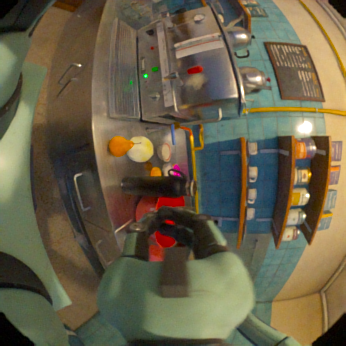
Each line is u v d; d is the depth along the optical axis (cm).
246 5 36.7
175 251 7.1
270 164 72.0
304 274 60.7
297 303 52.3
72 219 88.0
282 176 62.4
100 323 69.2
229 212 89.4
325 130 48.7
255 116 71.0
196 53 42.0
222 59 38.6
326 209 44.9
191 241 15.9
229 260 7.3
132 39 47.9
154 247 62.8
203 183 94.4
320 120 49.5
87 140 42.8
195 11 35.6
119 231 47.3
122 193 50.8
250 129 74.1
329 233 50.5
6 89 5.5
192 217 16.0
